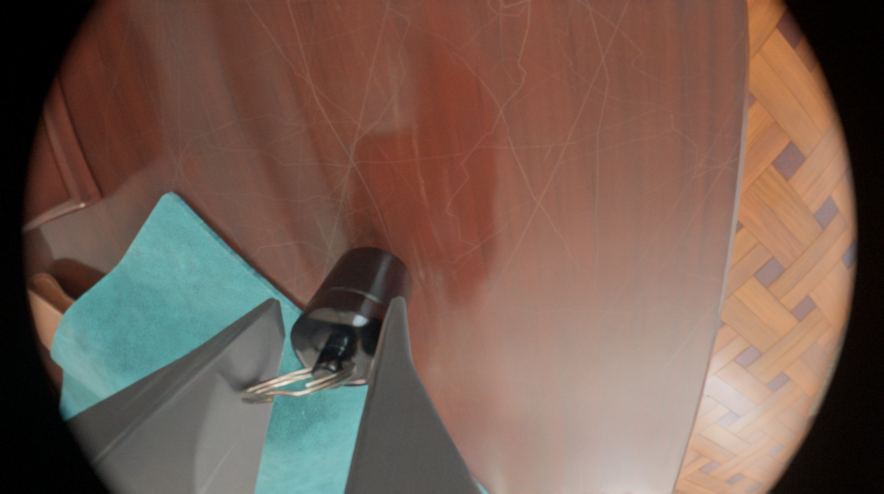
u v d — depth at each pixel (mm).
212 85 102
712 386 1112
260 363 83
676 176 100
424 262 121
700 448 1261
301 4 90
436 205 111
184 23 94
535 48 89
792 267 895
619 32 85
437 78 95
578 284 119
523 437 156
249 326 79
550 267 117
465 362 139
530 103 96
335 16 91
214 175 115
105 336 134
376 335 89
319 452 145
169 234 124
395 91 98
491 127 99
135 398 54
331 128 104
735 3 78
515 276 120
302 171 111
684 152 96
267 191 115
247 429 76
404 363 64
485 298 125
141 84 103
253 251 126
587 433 151
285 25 93
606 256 113
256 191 116
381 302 96
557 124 97
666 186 101
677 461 157
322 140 106
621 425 147
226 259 126
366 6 89
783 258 887
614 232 109
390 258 114
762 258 895
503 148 102
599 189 104
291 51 95
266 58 97
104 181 120
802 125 733
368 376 93
